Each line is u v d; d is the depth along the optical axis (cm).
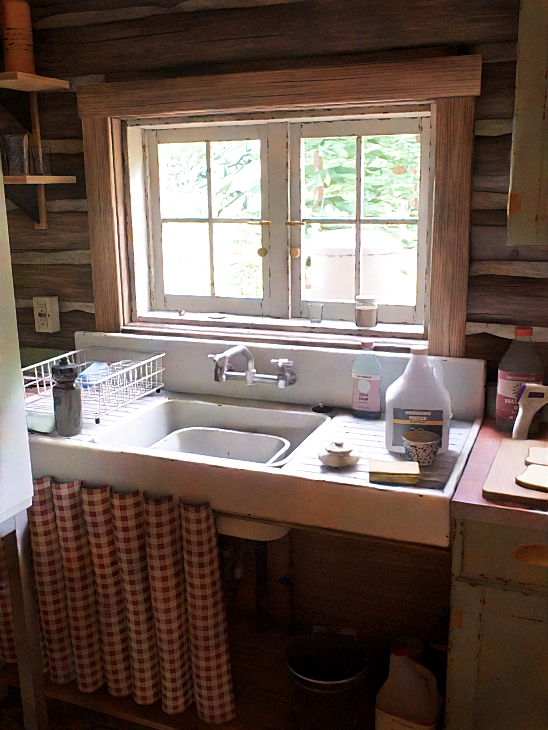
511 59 187.7
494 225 196.8
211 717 189.0
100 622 194.1
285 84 204.7
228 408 220.7
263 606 241.3
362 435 193.0
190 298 250.9
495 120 192.7
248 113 217.6
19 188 238.2
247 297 242.9
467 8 186.8
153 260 252.4
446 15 189.1
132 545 182.4
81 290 251.7
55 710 223.7
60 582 198.5
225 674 187.2
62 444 186.5
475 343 206.1
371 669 223.6
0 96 227.3
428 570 222.0
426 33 192.6
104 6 226.9
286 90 205.0
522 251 196.0
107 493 183.3
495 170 192.9
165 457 175.9
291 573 235.3
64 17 233.5
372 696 211.8
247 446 213.4
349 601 234.7
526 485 151.0
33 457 190.8
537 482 150.8
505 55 188.4
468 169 191.8
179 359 233.5
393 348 210.1
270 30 206.9
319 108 208.7
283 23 205.3
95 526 184.0
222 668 186.2
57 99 239.3
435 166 194.9
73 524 188.1
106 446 187.1
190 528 172.8
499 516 147.7
